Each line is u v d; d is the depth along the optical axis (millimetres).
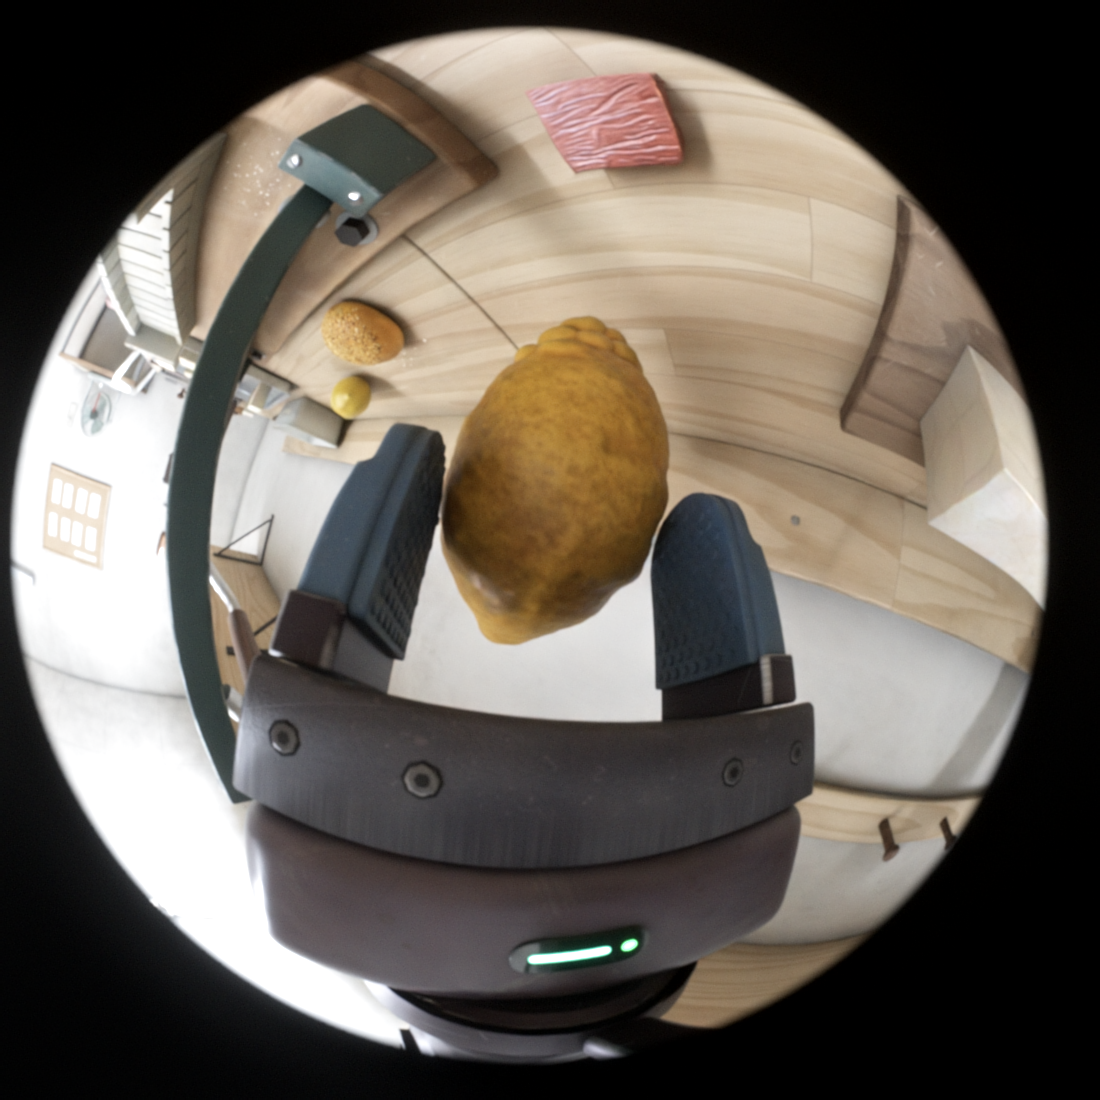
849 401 100
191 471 52
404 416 463
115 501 657
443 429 402
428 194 68
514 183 73
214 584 251
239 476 1359
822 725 160
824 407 125
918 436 71
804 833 121
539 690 296
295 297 143
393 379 326
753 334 112
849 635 166
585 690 274
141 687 813
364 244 98
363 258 109
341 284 157
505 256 121
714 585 69
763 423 176
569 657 288
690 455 239
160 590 1002
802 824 127
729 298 99
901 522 133
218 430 56
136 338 93
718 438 226
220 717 66
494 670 325
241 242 72
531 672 304
